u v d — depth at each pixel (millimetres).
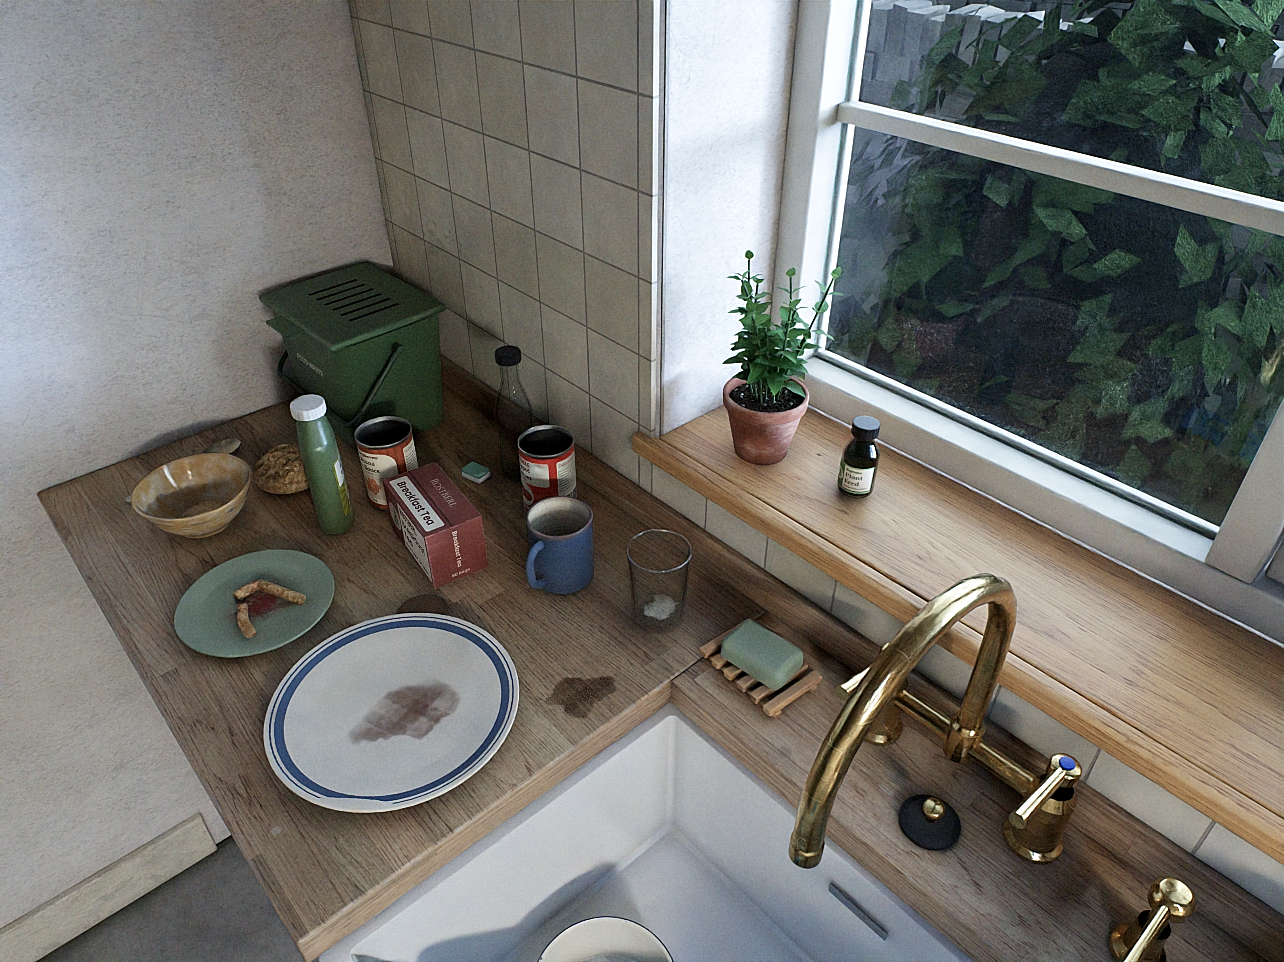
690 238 1023
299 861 826
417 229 1391
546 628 1066
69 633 1417
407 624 1048
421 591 1117
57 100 1098
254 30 1213
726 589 1120
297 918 783
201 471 1253
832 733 615
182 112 1198
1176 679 820
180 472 1241
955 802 877
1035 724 851
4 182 1099
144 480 1203
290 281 1406
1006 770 824
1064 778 767
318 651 1011
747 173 1039
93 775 1561
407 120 1280
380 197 1446
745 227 1079
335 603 1100
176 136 1206
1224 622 879
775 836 955
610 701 978
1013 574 936
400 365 1312
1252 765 745
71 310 1214
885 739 929
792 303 974
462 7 1074
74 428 1285
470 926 925
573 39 950
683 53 895
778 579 1062
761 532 1032
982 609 894
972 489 1106
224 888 1752
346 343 1224
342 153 1372
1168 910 693
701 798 1049
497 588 1122
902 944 855
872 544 975
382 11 1213
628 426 1170
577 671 1013
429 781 879
